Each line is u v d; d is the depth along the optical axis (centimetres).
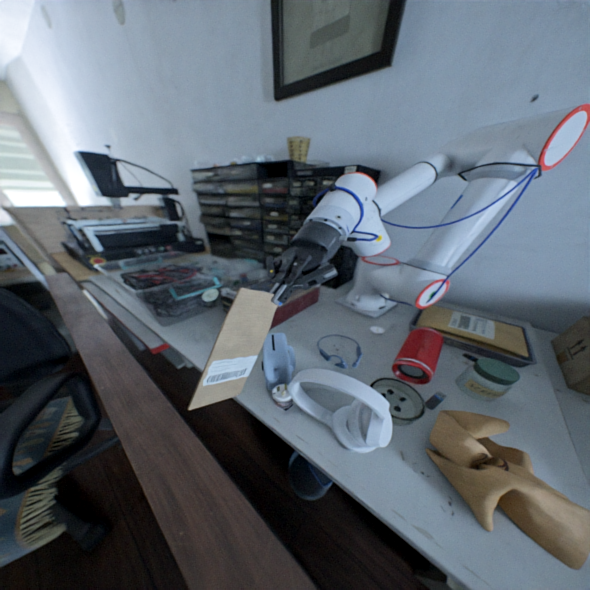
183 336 57.9
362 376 45.9
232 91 89.5
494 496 24.2
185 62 95.8
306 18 62.5
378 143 68.8
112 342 48.7
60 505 63.6
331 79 65.5
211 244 134.6
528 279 64.0
